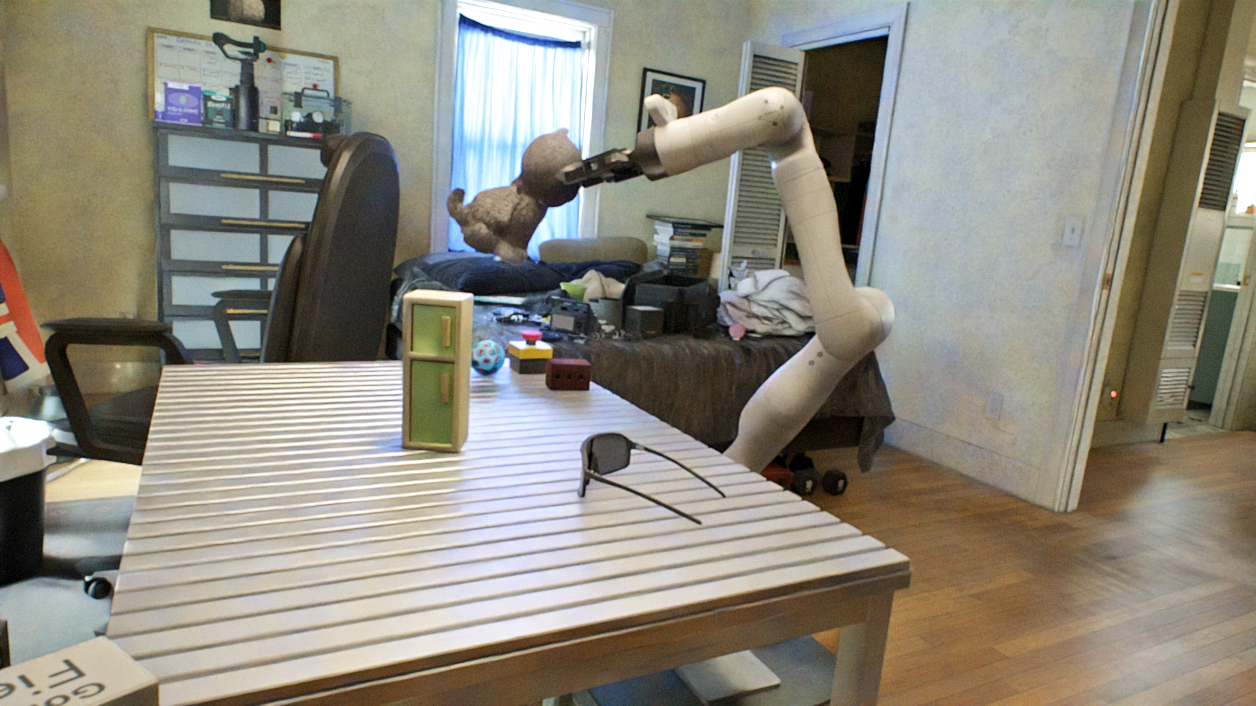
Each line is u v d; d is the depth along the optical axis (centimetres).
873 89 596.1
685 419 270.4
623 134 462.4
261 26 364.2
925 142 371.9
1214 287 529.1
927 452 371.7
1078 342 306.7
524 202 122.4
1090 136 302.5
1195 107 389.9
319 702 55.8
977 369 348.8
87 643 27.1
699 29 471.9
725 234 454.5
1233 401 491.7
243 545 74.4
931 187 369.2
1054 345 316.8
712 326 322.2
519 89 426.4
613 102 455.3
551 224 452.8
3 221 317.7
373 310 191.2
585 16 435.1
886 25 390.2
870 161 566.6
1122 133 290.7
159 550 72.4
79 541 221.5
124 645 57.4
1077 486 319.3
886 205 393.8
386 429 113.4
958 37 354.7
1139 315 415.0
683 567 77.8
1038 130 321.4
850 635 86.3
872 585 81.7
